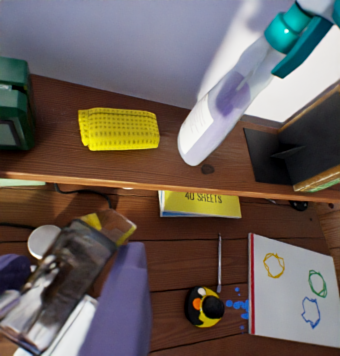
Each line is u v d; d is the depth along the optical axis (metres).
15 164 0.255
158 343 0.404
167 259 0.470
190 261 0.486
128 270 0.083
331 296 0.582
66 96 0.313
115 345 0.053
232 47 0.318
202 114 0.288
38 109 0.290
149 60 0.328
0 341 0.331
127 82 0.361
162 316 0.424
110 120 0.296
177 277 0.463
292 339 0.495
